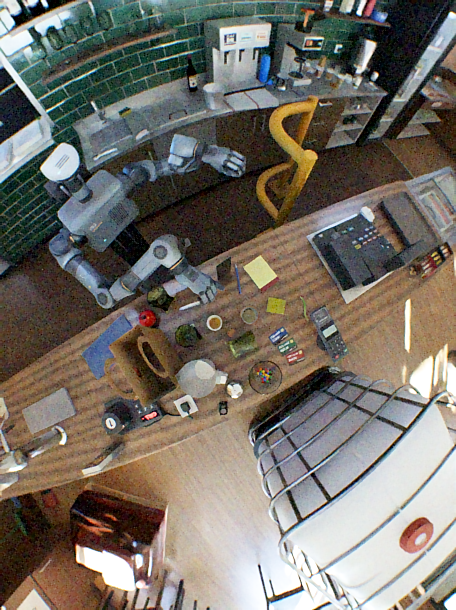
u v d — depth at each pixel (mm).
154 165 758
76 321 1829
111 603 1213
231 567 1398
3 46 433
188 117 1157
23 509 1285
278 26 901
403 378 1743
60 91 827
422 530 480
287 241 978
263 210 2018
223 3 702
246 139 1528
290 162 1632
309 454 921
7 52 467
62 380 863
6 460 432
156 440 827
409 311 1858
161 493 1565
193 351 894
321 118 1539
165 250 550
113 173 1247
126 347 768
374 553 510
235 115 1243
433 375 1740
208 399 861
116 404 824
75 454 800
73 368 874
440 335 1813
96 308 1851
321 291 939
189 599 1288
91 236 735
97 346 890
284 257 964
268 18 855
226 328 911
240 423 1695
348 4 715
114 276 1902
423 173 2214
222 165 571
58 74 641
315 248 967
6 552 862
